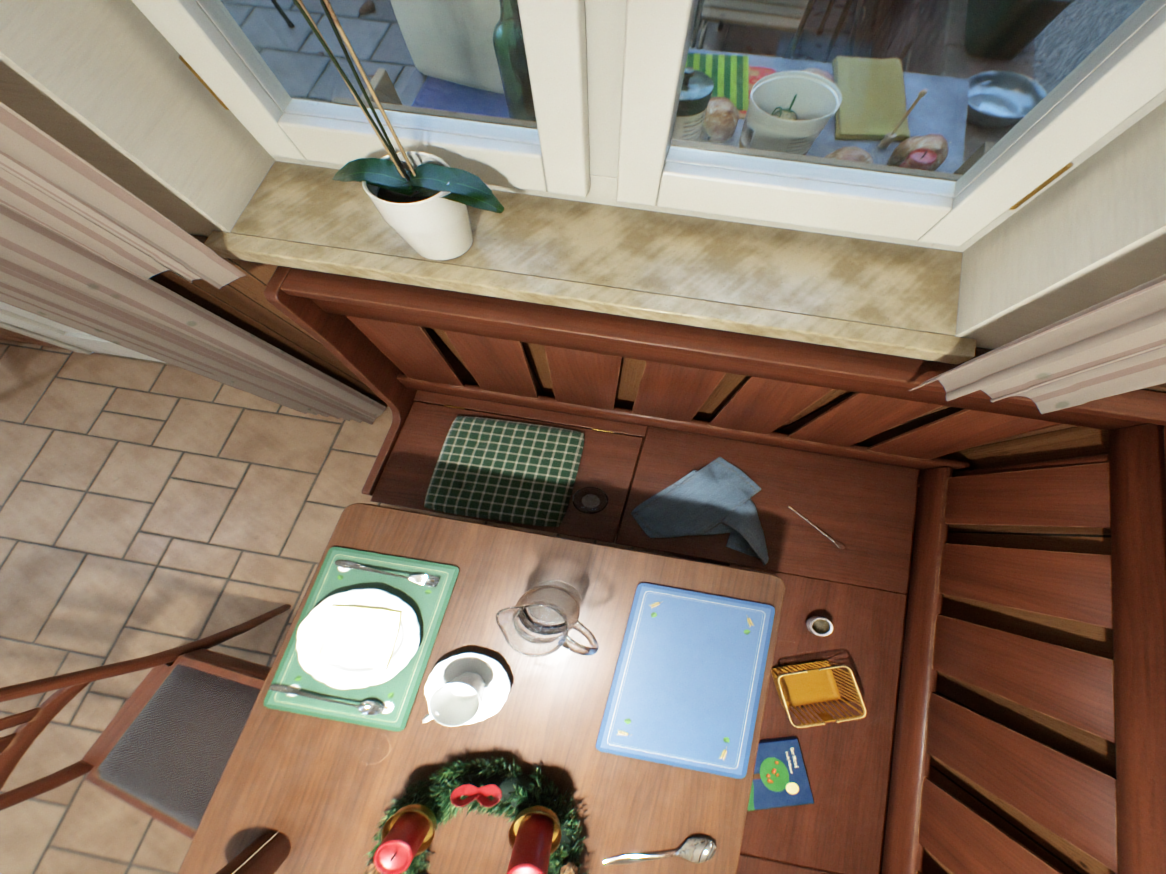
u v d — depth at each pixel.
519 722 0.663
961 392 0.538
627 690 0.670
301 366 1.127
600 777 0.643
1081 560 0.669
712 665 0.679
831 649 0.962
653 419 0.997
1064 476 0.728
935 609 0.878
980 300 0.533
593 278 0.584
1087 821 0.573
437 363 0.900
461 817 0.631
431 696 0.602
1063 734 0.662
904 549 1.020
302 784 0.643
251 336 0.963
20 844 1.239
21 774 1.286
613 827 0.626
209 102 0.539
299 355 1.180
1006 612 0.803
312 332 0.746
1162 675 0.544
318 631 0.684
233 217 0.608
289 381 1.130
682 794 0.637
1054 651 0.666
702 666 0.678
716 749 0.648
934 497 0.960
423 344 0.820
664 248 0.597
